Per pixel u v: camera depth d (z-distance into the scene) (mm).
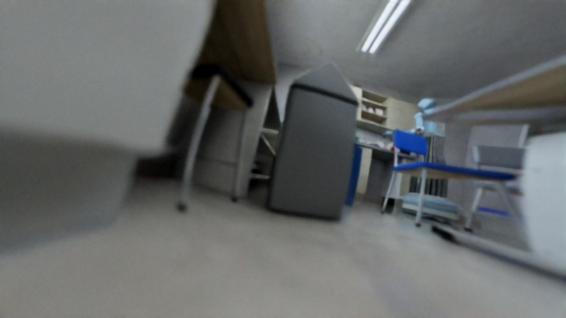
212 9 503
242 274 197
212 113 970
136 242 204
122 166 233
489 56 2072
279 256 283
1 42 130
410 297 213
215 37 617
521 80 576
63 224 203
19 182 177
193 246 235
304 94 727
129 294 140
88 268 166
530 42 1993
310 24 1922
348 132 730
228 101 672
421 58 2065
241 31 568
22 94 133
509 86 595
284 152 697
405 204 1603
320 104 729
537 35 1944
